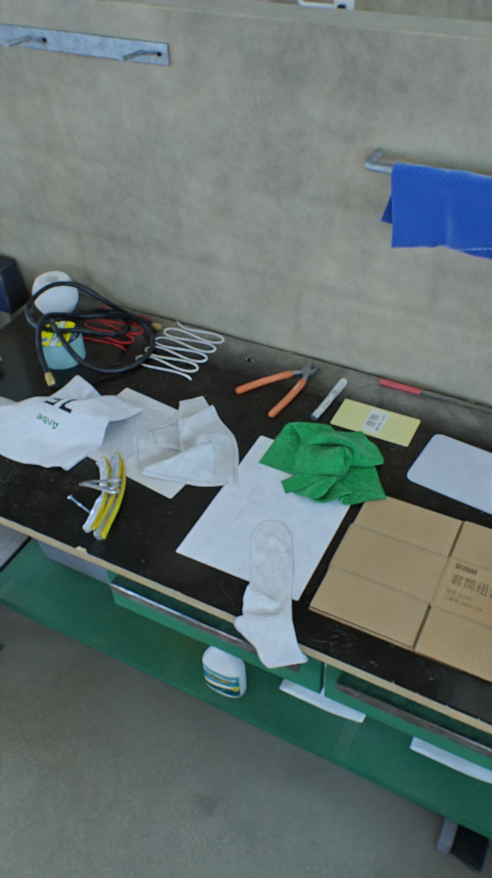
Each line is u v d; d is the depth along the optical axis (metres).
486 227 1.268
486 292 1.434
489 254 1.327
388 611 1.207
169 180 1.616
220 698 1.797
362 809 1.750
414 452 1.488
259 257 1.633
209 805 1.769
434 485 1.414
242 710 1.773
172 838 1.717
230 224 1.614
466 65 1.202
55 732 1.914
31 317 1.756
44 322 1.725
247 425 1.564
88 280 1.935
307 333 1.704
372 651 1.163
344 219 1.477
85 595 2.032
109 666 2.048
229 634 1.283
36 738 1.904
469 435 1.519
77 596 2.030
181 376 1.695
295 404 1.609
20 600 2.026
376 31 1.233
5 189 1.867
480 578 1.249
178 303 1.835
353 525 1.344
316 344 1.712
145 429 1.564
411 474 1.437
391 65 1.255
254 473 1.458
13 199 1.876
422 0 3.138
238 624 1.203
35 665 2.058
